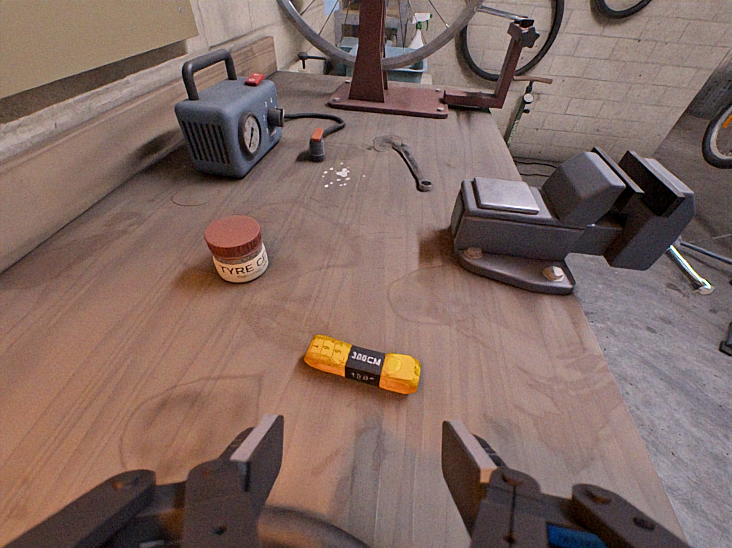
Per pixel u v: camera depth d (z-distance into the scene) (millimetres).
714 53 2072
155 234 386
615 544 64
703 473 1039
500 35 2158
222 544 52
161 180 476
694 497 989
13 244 334
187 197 447
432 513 203
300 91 821
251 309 312
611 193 294
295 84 863
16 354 266
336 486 211
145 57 500
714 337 1445
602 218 352
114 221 400
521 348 296
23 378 252
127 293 319
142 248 367
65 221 386
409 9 2063
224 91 462
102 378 255
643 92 2278
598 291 1619
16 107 340
